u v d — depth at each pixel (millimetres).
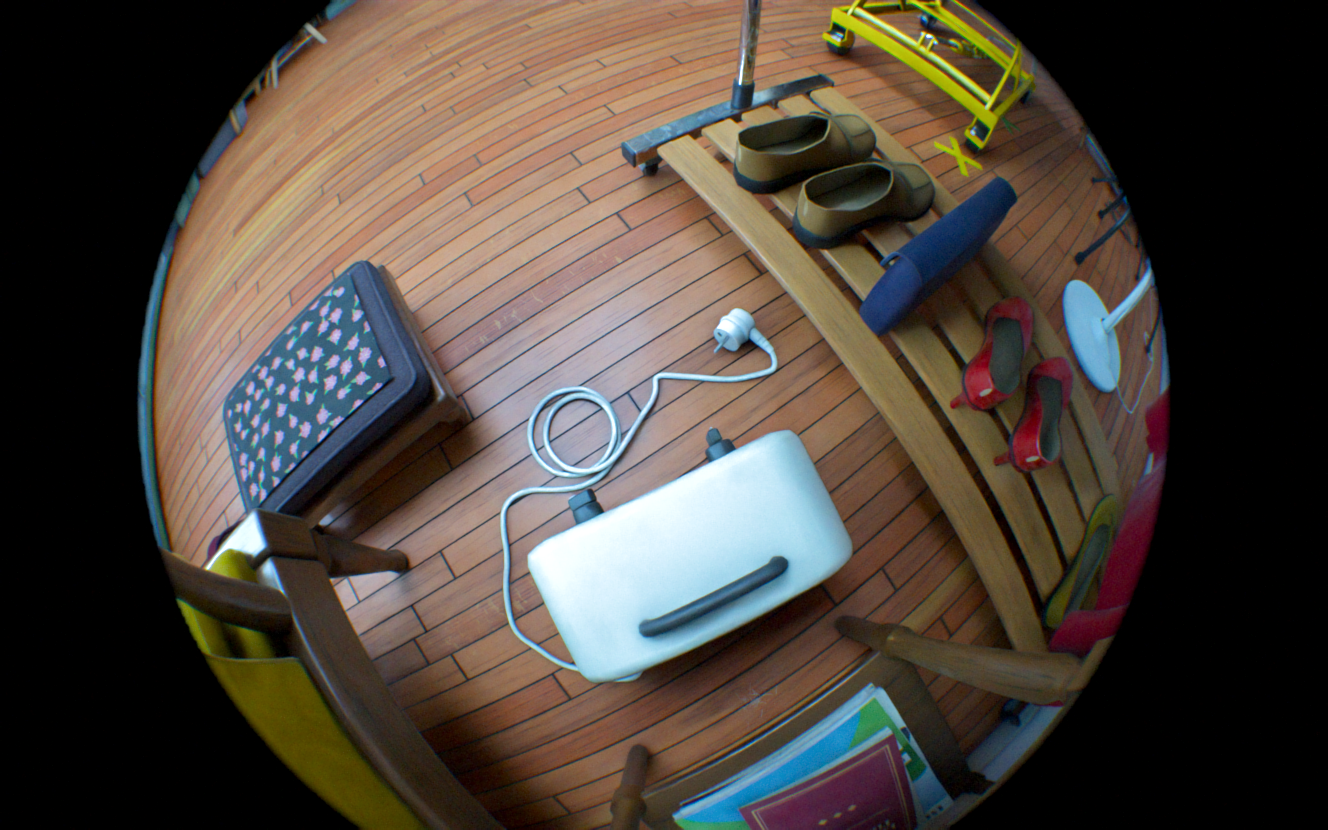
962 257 447
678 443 605
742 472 358
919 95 802
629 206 707
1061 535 449
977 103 620
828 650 526
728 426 609
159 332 738
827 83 674
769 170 540
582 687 524
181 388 666
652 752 496
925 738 341
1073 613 293
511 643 541
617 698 520
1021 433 405
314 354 474
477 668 531
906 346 524
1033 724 360
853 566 555
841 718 346
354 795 165
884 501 575
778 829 289
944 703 486
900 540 560
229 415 459
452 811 248
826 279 550
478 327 657
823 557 339
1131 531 271
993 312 516
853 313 537
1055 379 477
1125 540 279
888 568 551
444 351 649
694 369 630
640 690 522
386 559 511
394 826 167
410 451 611
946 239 404
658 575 340
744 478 357
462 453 609
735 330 602
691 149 611
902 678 366
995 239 686
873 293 478
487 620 549
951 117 784
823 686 513
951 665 253
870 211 520
